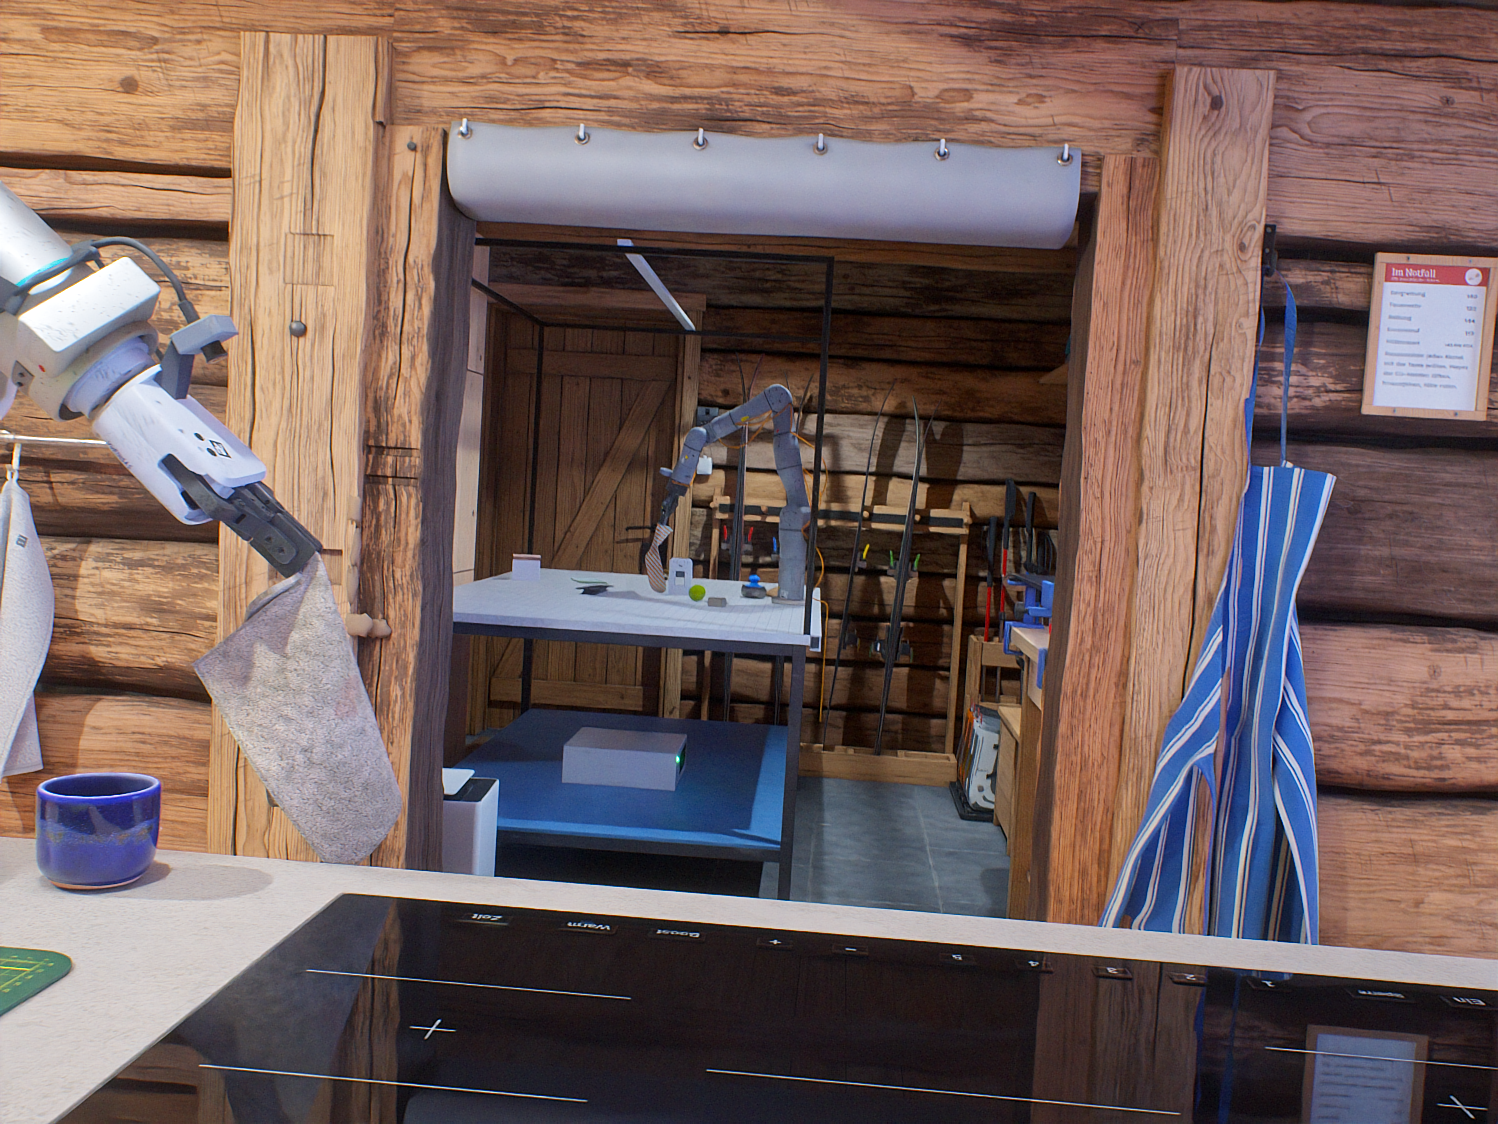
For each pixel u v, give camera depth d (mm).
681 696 6106
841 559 5933
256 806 2094
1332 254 2077
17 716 2078
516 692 6205
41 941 805
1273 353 1995
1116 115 1994
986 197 1987
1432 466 1998
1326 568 2011
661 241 5407
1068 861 2036
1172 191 1938
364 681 2099
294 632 995
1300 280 1989
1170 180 1938
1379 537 2004
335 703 994
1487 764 2008
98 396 954
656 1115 631
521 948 841
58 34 2110
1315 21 1967
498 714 6239
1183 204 1939
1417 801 2052
